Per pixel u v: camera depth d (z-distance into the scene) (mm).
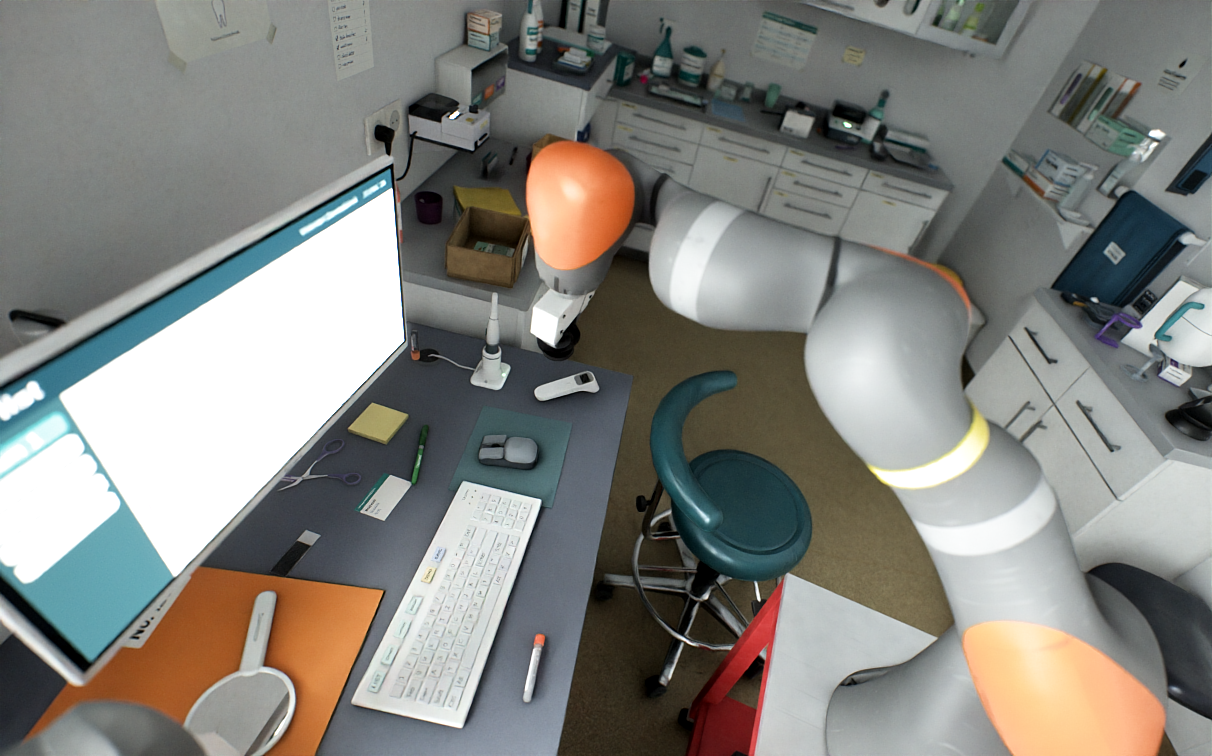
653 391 2466
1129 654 536
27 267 631
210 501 589
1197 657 1383
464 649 812
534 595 909
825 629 975
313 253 627
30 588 429
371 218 713
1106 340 1795
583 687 1513
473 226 1437
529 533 976
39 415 397
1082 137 2640
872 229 2979
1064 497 1740
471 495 1004
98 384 432
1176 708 1683
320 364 703
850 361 477
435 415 1135
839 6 2547
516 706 786
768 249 565
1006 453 516
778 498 1421
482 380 1226
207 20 782
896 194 2851
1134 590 1509
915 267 539
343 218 659
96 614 494
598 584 1698
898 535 2178
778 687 882
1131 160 2256
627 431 2251
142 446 487
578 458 1139
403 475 1016
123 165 714
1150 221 2053
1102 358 1710
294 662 758
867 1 2554
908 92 3066
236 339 555
